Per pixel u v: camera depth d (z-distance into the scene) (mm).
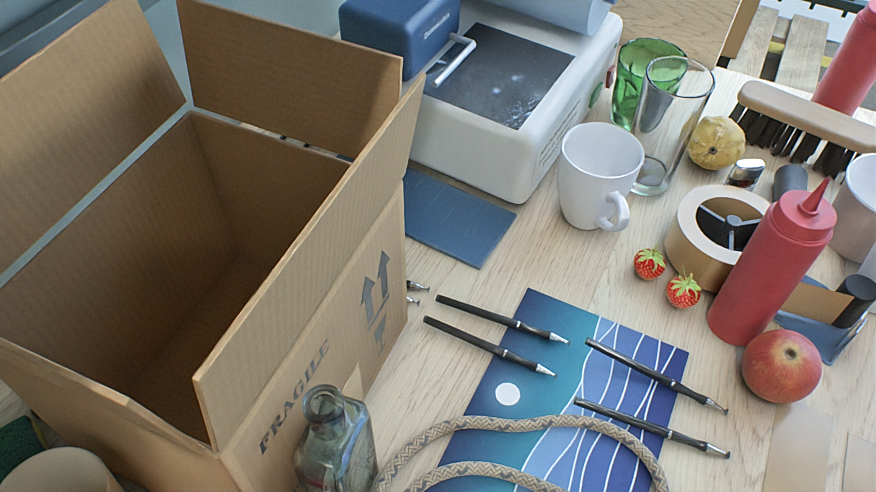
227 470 387
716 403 608
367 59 458
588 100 814
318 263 384
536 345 647
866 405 617
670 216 763
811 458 583
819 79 2351
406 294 628
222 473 391
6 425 559
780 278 569
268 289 319
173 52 709
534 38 774
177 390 603
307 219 600
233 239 683
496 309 676
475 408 603
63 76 448
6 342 304
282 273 328
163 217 567
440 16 707
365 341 555
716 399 618
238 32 489
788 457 583
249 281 682
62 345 505
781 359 576
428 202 760
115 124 493
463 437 586
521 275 704
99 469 472
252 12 803
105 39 471
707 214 702
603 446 583
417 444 574
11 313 451
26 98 428
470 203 761
